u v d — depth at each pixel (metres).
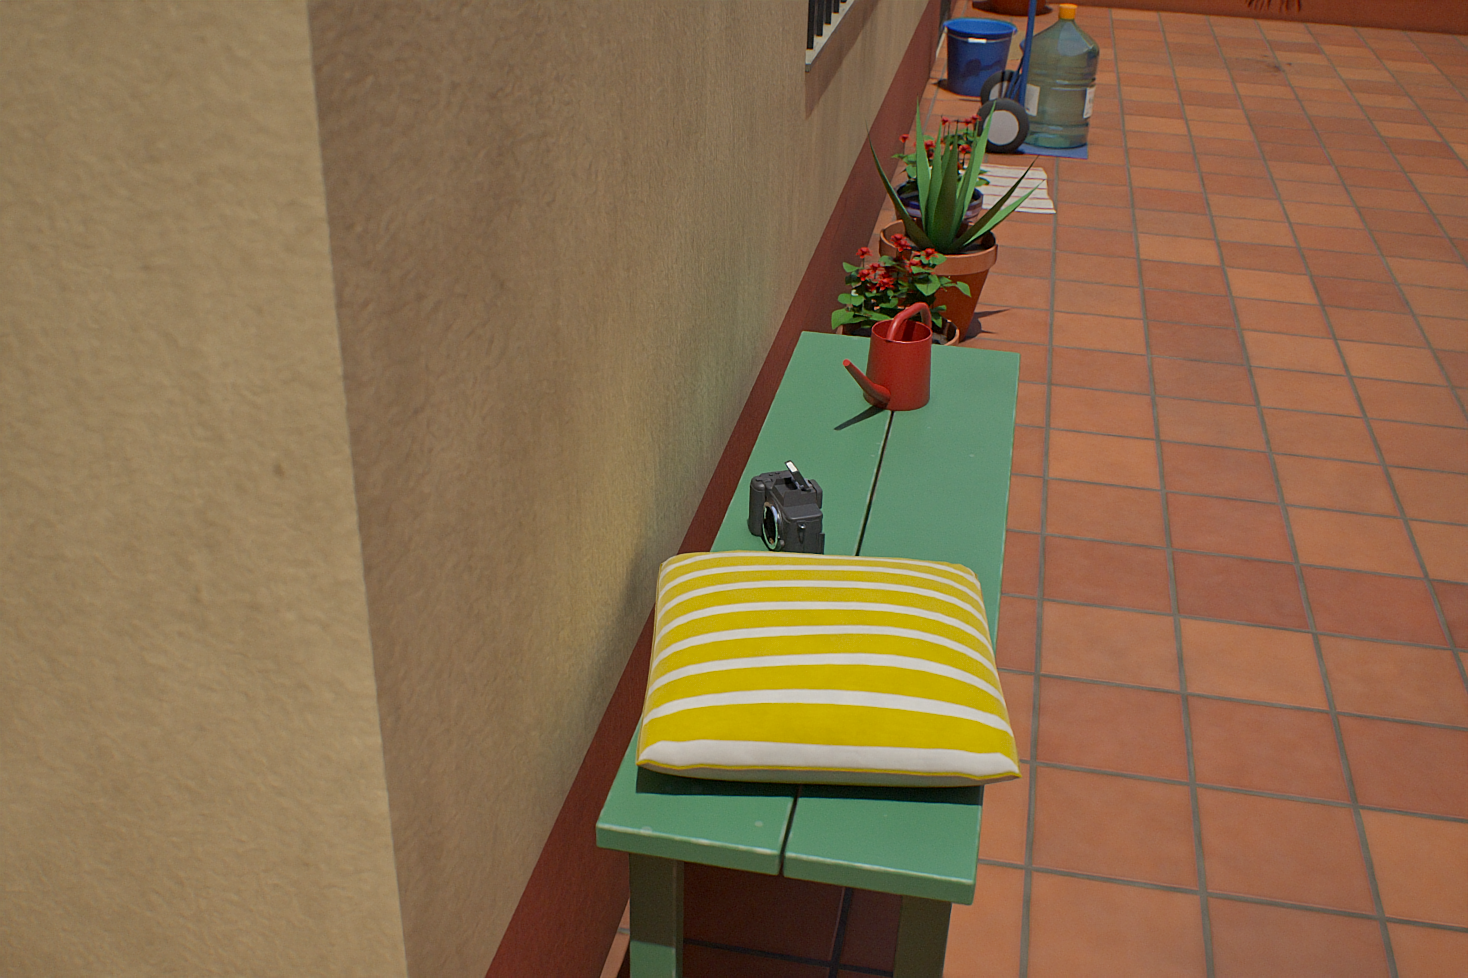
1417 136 5.928
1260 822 2.316
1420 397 3.724
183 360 1.019
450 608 1.262
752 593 1.784
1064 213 4.920
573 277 1.508
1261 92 6.481
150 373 1.029
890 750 1.611
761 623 1.729
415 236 1.094
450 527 1.240
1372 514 3.189
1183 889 2.184
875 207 4.692
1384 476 3.345
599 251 1.592
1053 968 2.045
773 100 2.572
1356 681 2.651
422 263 1.114
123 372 1.033
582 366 1.580
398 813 1.196
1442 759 2.461
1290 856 2.250
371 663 1.109
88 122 0.950
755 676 1.657
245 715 1.158
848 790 1.667
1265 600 2.880
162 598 1.120
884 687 1.645
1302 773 2.423
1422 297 4.342
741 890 2.164
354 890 1.224
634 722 2.043
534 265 1.379
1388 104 6.376
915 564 1.893
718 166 2.168
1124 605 2.853
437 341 1.162
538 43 1.315
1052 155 5.498
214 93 0.924
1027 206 4.961
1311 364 3.886
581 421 1.601
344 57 0.945
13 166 0.975
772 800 1.650
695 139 1.995
